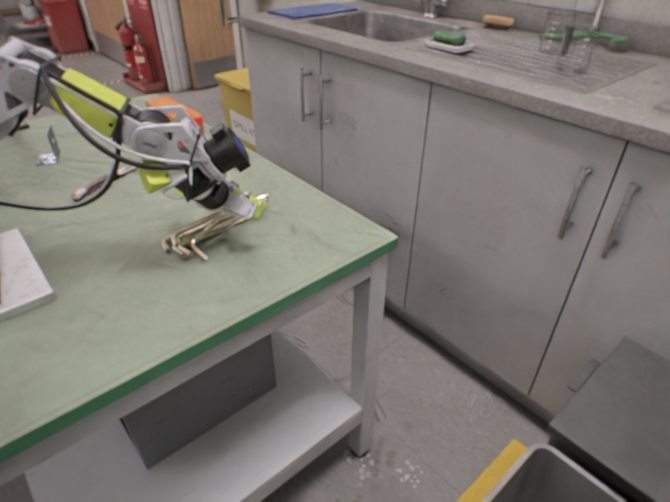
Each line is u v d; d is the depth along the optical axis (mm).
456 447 1300
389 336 1638
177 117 690
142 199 970
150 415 927
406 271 1504
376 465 1256
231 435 1064
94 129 609
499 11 1520
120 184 1021
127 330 669
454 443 1310
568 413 788
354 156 1476
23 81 551
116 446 1038
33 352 634
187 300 722
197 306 711
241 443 1048
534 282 1148
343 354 1569
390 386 1466
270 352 1091
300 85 1471
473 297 1324
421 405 1410
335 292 833
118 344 647
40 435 550
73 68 4327
